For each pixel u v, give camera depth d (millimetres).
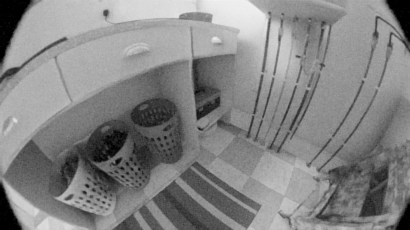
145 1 465
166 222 518
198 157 918
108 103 630
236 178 765
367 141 349
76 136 488
